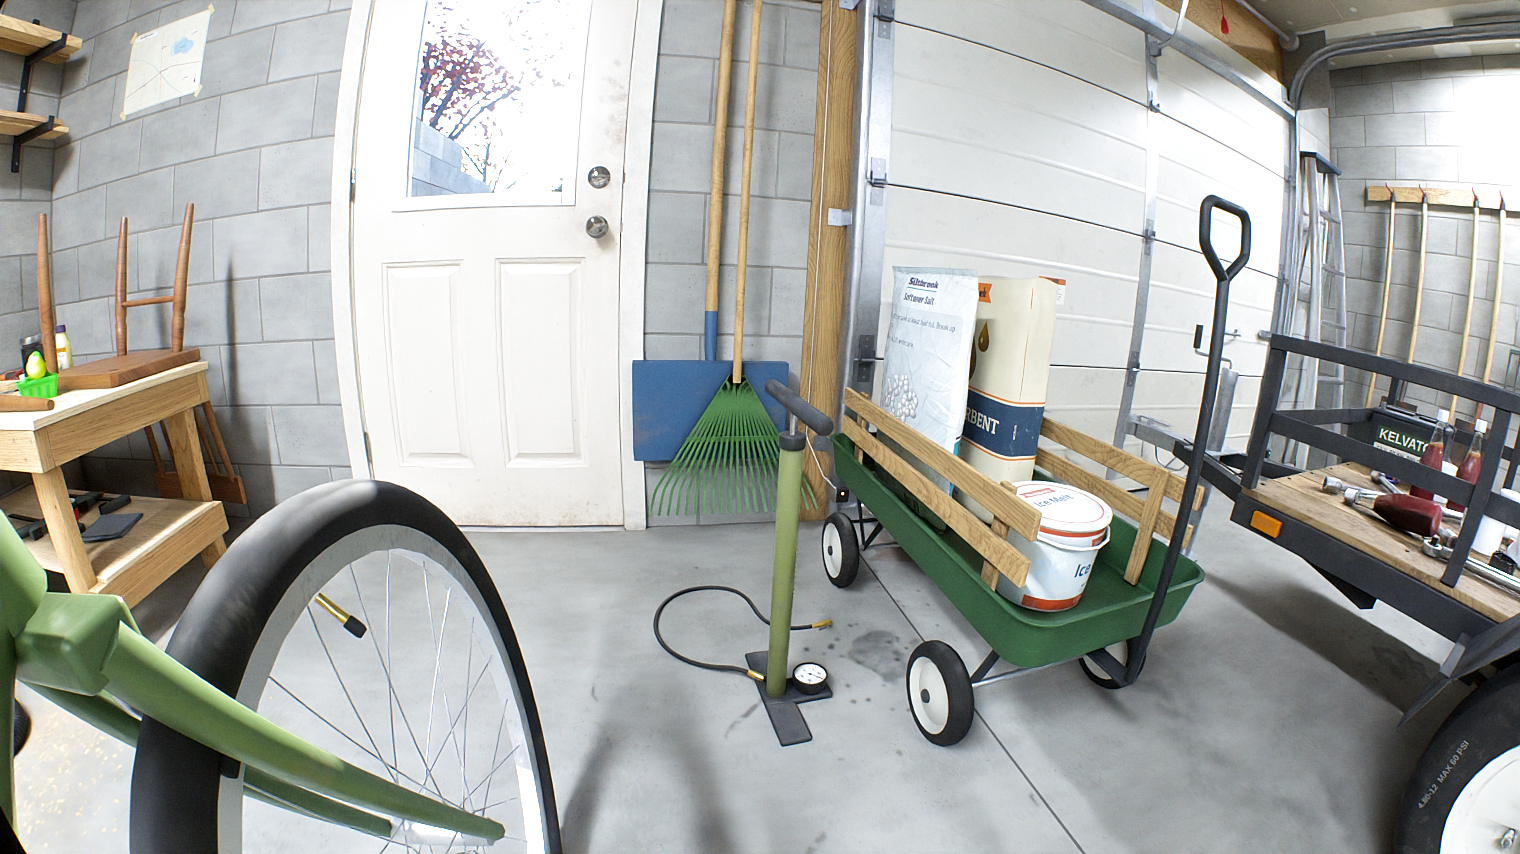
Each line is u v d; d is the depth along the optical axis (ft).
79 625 0.249
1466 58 3.411
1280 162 6.269
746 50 4.501
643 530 5.412
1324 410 3.100
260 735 0.475
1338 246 6.644
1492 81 3.079
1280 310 7.019
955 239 5.283
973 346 3.995
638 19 4.149
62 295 2.923
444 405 4.689
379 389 4.473
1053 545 2.616
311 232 3.919
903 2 4.510
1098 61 5.126
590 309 4.813
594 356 4.930
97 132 2.658
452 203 4.224
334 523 0.982
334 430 4.432
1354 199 6.528
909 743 2.868
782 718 3.023
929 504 3.195
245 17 3.033
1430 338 5.334
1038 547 2.695
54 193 2.561
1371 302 6.496
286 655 2.732
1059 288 5.726
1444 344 5.062
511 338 4.704
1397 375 1.865
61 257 2.812
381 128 3.866
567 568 4.562
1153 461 6.864
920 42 4.660
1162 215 5.862
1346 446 2.234
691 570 4.742
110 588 1.903
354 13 3.403
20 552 0.225
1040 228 5.481
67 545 1.633
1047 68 5.015
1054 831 2.142
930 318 3.748
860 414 4.286
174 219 3.357
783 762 2.718
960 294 3.464
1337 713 2.409
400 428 4.654
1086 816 2.199
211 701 0.408
